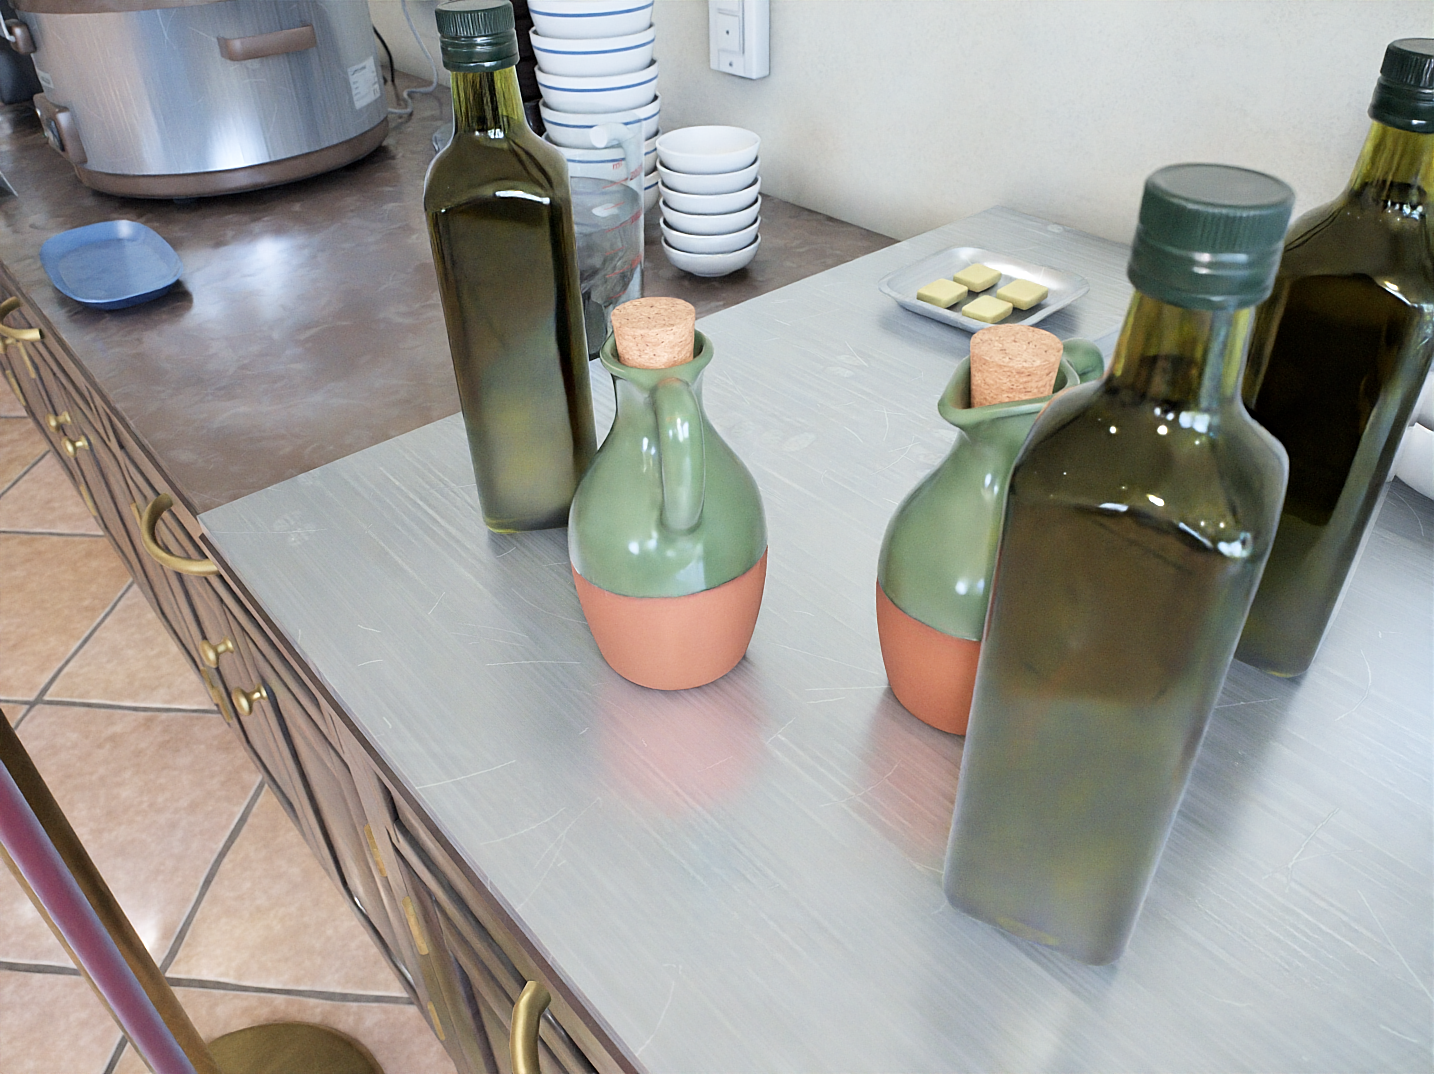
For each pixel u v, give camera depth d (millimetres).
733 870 381
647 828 398
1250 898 365
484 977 648
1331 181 712
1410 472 530
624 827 398
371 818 733
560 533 550
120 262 1028
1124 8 772
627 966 352
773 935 360
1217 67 739
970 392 373
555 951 357
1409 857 376
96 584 1935
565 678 464
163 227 1122
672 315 381
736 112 1135
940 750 424
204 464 730
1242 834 387
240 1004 1263
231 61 1087
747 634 447
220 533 559
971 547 374
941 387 664
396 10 1616
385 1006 1258
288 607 508
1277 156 733
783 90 1069
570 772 420
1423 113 332
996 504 370
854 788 410
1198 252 224
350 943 1328
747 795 409
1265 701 440
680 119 1210
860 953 353
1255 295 229
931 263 790
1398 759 412
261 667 991
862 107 1001
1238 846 383
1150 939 354
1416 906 359
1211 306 229
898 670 419
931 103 939
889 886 374
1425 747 417
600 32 927
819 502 566
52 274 983
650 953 356
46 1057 1210
